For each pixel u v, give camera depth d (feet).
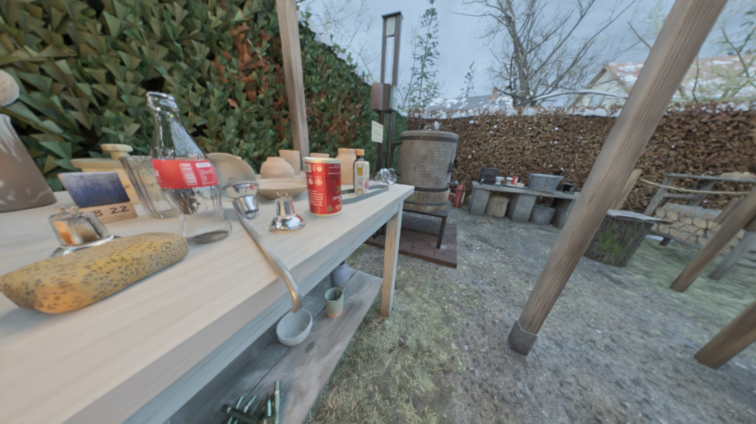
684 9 1.326
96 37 1.590
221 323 0.447
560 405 2.173
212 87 2.405
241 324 0.497
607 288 4.357
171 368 0.371
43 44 1.478
